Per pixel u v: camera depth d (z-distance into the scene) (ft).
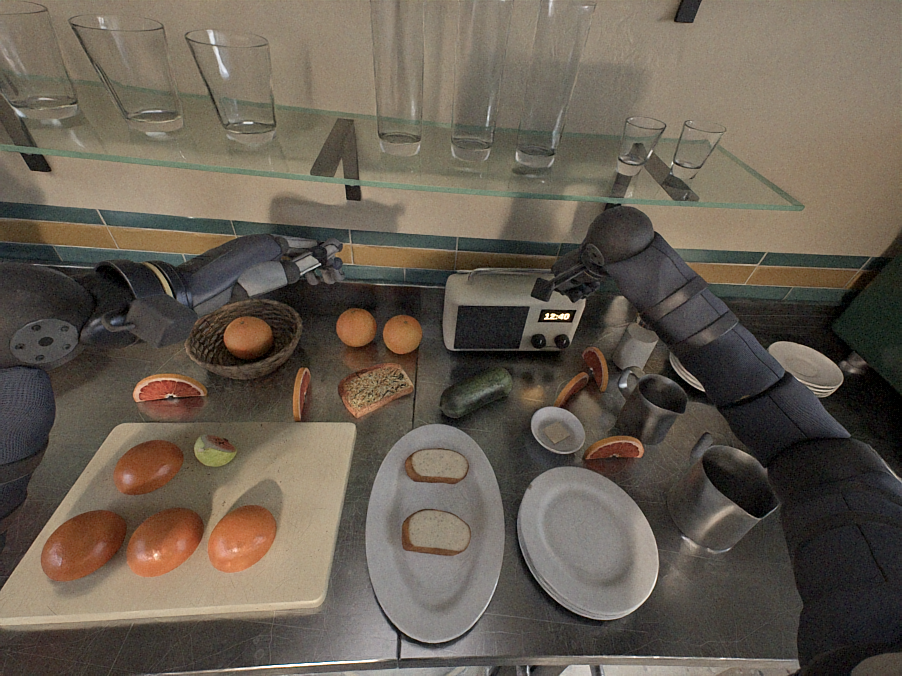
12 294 0.892
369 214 2.517
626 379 2.559
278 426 2.208
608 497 2.032
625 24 1.972
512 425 2.405
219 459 1.961
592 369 2.747
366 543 1.834
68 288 0.970
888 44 2.086
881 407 2.795
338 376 2.556
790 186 2.520
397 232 2.601
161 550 1.680
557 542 1.874
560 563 1.813
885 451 2.543
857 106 2.256
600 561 1.838
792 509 1.144
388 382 2.501
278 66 2.027
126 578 1.693
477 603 1.716
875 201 2.609
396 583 1.745
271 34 1.950
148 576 1.692
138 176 2.346
